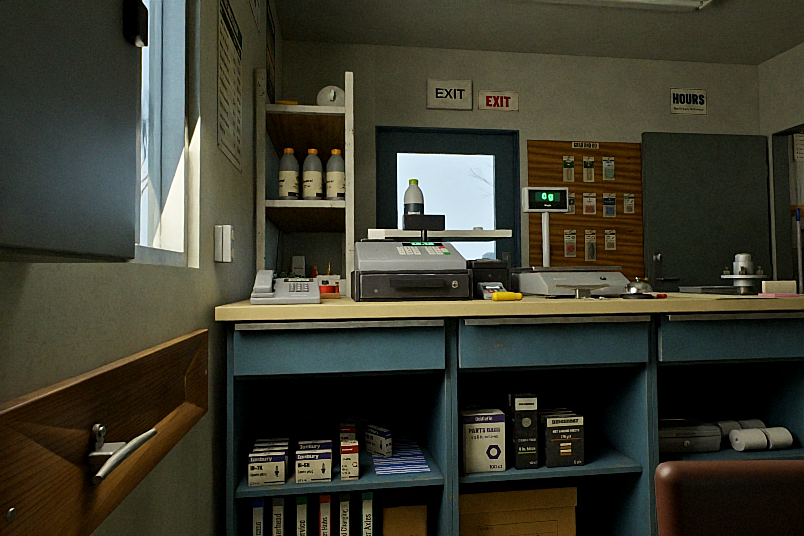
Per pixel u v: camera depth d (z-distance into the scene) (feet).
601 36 11.008
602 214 11.845
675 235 11.714
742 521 1.371
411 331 4.684
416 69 11.417
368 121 11.227
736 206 11.953
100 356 2.365
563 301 4.789
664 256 11.658
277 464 4.726
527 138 11.712
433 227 6.167
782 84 11.899
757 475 1.394
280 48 10.598
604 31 10.785
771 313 5.088
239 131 5.853
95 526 2.139
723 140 11.969
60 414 1.869
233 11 5.578
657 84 12.206
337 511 6.218
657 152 11.729
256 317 4.400
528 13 10.021
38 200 1.248
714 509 1.376
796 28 10.729
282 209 7.180
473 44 11.332
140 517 2.844
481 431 4.996
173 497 3.429
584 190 11.806
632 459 5.288
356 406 6.295
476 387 6.509
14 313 1.729
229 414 4.504
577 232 11.745
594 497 6.064
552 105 11.824
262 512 4.738
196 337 3.725
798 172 12.639
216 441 4.688
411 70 11.400
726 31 10.834
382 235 5.978
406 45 11.351
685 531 1.371
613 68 12.066
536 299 5.218
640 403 5.146
